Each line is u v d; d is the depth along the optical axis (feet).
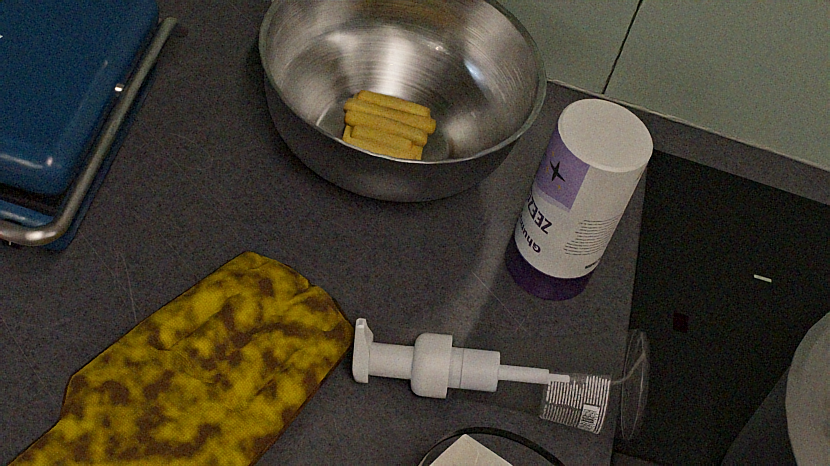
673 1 3.268
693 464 2.818
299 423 2.716
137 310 2.821
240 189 3.105
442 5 3.319
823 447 2.327
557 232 2.874
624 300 3.109
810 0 3.154
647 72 3.471
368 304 2.956
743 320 3.124
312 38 3.292
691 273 3.192
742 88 3.431
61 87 2.719
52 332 2.739
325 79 3.325
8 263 2.832
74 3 2.899
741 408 2.945
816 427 2.356
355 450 2.700
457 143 3.303
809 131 3.487
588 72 3.521
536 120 3.461
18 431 2.566
